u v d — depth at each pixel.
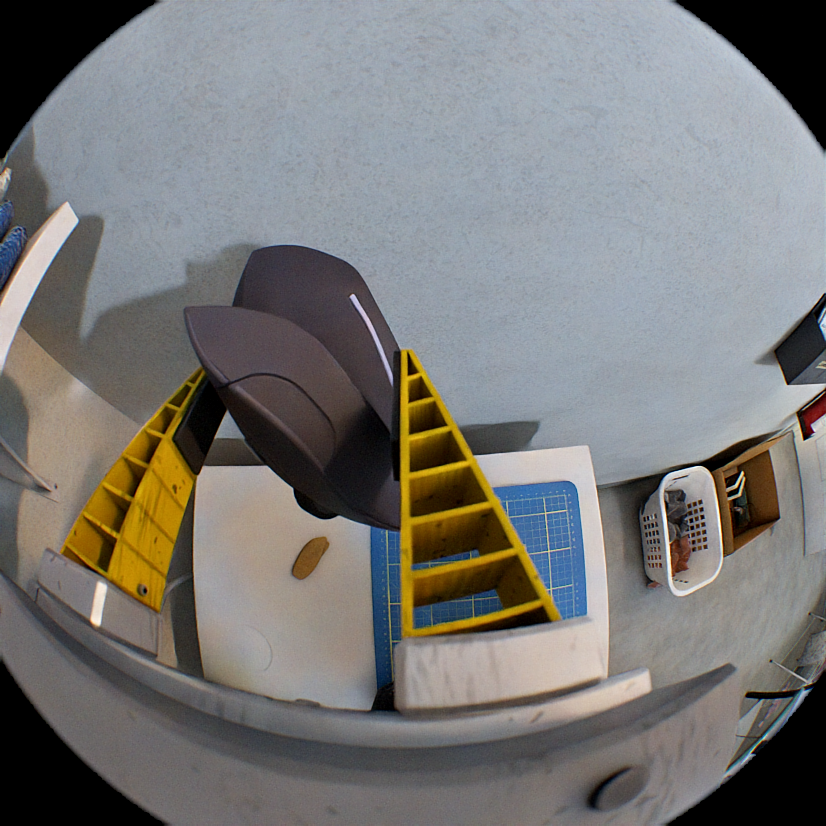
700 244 0.196
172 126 0.103
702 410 0.563
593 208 0.187
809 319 0.228
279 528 0.424
